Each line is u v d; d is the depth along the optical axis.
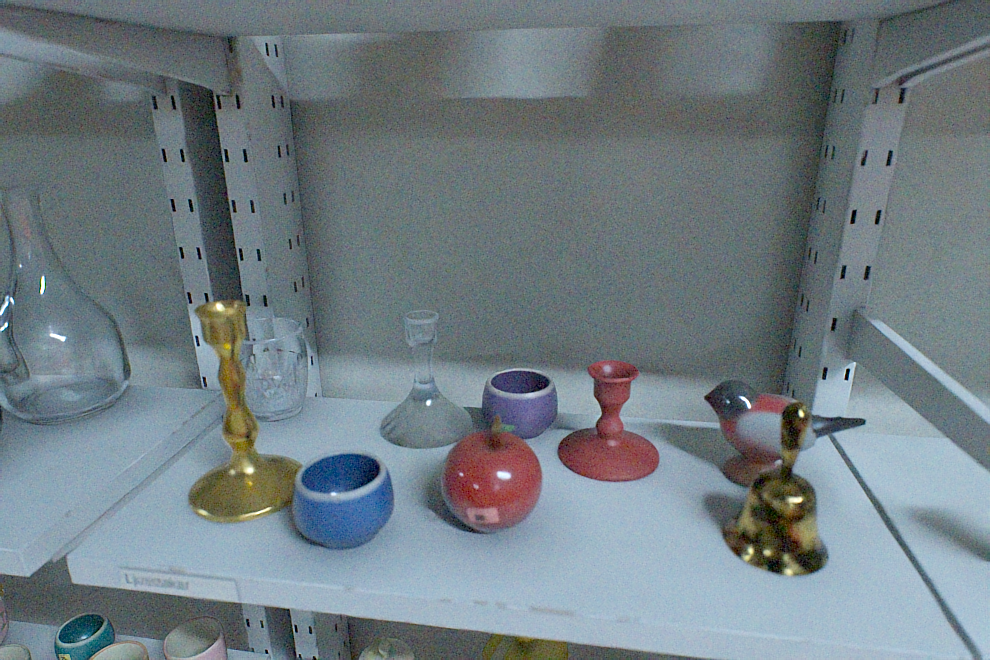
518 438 0.494
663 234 0.698
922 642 0.390
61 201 0.801
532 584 0.440
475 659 0.951
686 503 0.525
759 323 0.714
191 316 0.713
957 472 0.565
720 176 0.669
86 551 0.477
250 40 0.627
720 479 0.558
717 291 0.710
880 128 0.543
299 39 0.689
